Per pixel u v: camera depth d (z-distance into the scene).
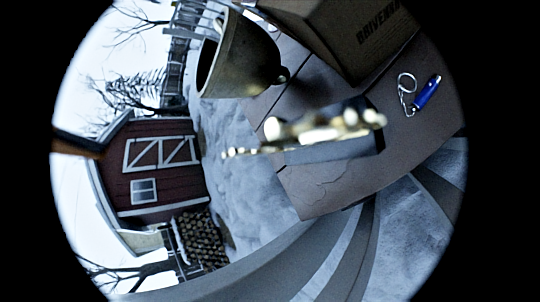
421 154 0.064
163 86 6.184
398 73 0.069
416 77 0.053
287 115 0.214
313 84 0.165
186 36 0.965
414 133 0.069
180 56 5.848
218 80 0.102
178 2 0.545
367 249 0.082
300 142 0.066
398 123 0.084
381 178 0.105
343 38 0.053
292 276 0.133
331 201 0.161
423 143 0.061
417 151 0.068
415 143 0.069
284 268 0.139
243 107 0.324
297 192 0.211
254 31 0.085
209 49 0.145
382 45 0.056
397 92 0.077
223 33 0.070
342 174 0.147
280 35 0.193
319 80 0.156
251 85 0.128
